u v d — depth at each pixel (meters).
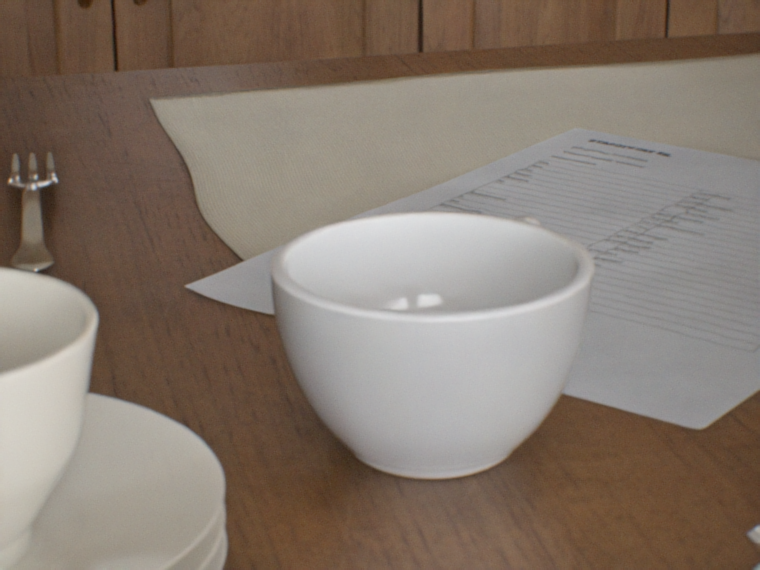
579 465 0.596
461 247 0.632
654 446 0.609
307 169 0.888
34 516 0.489
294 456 0.604
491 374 0.554
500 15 2.818
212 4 2.718
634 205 0.833
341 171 0.885
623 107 0.985
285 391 0.652
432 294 0.635
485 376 0.554
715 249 0.779
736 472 0.591
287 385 0.656
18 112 0.989
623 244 0.785
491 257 0.629
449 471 0.583
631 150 0.911
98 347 0.690
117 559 0.473
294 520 0.564
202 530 0.478
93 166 0.898
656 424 0.624
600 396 0.644
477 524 0.560
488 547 0.547
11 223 0.821
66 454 0.478
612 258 0.769
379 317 0.547
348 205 0.838
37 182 0.845
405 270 0.634
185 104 0.997
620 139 0.929
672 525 0.559
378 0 2.768
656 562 0.538
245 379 0.662
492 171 0.882
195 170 0.888
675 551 0.544
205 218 0.822
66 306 0.502
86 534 0.495
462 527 0.559
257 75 1.056
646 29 2.874
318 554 0.544
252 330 0.704
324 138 0.936
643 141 0.925
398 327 0.546
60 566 0.478
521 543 0.549
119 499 0.509
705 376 0.659
